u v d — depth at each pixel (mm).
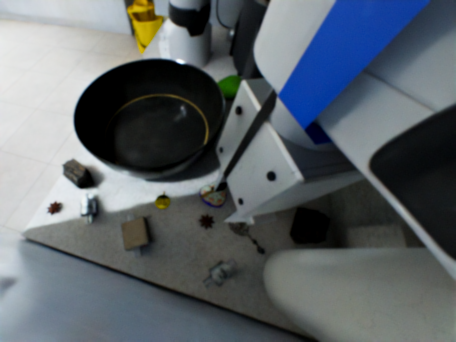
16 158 1488
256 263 278
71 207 329
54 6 2308
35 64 2130
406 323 94
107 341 105
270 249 286
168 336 132
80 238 302
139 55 2160
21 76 2025
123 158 371
